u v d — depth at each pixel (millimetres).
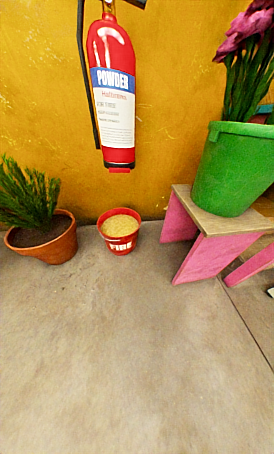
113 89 341
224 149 284
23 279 570
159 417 337
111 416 331
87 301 527
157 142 608
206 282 641
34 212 523
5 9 319
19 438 299
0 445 290
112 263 673
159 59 429
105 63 310
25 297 518
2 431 303
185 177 780
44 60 383
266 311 563
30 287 548
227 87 244
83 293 549
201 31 406
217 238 364
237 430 333
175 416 340
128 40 309
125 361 408
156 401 356
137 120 532
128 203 828
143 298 556
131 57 326
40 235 539
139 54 413
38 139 508
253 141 242
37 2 321
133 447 303
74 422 320
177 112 542
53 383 363
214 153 309
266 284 663
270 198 750
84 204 764
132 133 444
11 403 332
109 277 614
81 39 313
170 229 733
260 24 170
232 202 339
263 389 390
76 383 366
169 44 411
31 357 396
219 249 423
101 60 307
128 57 319
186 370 406
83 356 408
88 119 498
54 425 315
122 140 431
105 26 280
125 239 593
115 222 690
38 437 301
